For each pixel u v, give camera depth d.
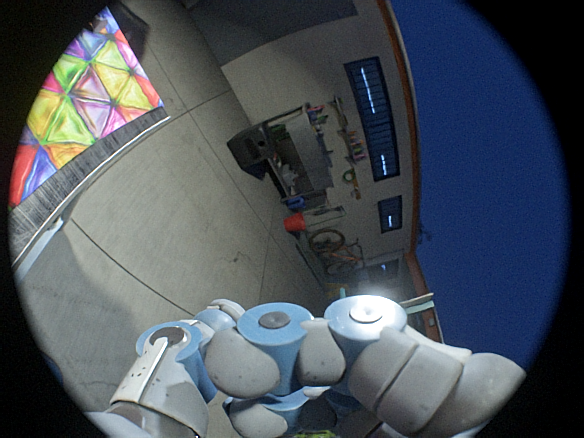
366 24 1.680
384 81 2.274
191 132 1.508
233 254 1.727
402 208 3.903
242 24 1.779
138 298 0.789
